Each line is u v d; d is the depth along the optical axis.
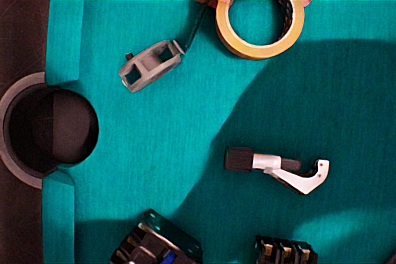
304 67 0.461
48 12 0.423
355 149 0.469
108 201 0.484
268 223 0.482
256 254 0.451
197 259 0.435
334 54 0.458
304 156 0.472
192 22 0.459
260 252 0.436
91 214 0.487
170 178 0.479
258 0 0.454
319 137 0.469
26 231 0.450
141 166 0.478
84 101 0.597
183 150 0.475
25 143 0.475
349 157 0.470
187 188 0.480
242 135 0.471
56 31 0.424
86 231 0.489
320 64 0.460
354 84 0.461
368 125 0.466
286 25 0.433
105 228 0.488
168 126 0.472
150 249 0.422
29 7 0.422
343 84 0.462
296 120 0.468
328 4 0.452
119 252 0.437
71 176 0.482
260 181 0.476
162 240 0.422
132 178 0.480
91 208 0.486
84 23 0.462
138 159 0.477
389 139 0.467
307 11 0.454
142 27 0.461
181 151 0.475
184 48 0.462
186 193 0.480
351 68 0.459
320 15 0.454
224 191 0.479
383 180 0.472
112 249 0.491
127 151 0.477
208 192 0.479
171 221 0.485
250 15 0.456
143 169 0.479
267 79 0.464
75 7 0.421
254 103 0.467
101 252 0.492
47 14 0.423
